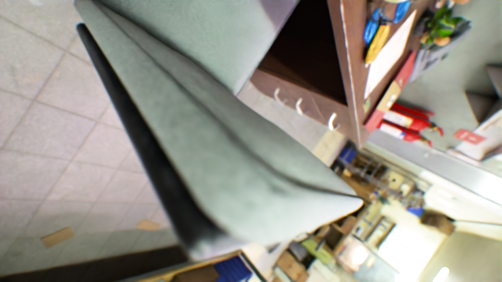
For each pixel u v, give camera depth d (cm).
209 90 13.4
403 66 71.5
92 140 86.7
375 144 314.1
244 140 8.7
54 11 62.0
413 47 72.9
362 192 476.5
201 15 44.7
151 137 12.8
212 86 15.5
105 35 17.4
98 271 124.7
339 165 389.2
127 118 14.4
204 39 47.9
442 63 113.6
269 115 168.6
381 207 656.8
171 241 161.1
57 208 90.5
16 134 69.7
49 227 92.2
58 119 75.4
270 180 6.9
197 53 48.6
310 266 482.1
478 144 158.1
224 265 177.3
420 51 80.2
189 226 8.8
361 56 45.0
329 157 362.0
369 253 596.4
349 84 50.3
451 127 160.0
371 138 302.3
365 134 90.6
